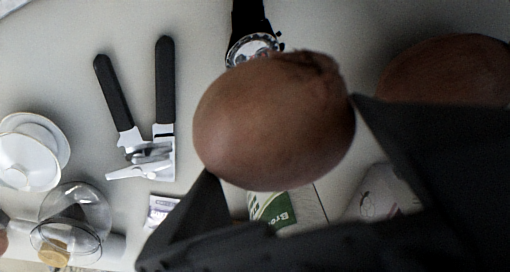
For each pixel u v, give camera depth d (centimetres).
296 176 13.5
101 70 30.2
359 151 31.4
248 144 13.3
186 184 40.8
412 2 22.0
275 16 24.7
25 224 53.7
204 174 16.9
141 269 13.6
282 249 8.4
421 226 6.8
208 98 15.1
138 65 30.5
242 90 13.4
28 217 57.2
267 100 12.7
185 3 25.5
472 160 6.8
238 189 39.2
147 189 43.5
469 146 6.8
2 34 31.6
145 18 27.1
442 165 7.1
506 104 19.7
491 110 7.2
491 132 6.7
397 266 6.7
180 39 27.7
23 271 289.7
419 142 7.9
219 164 15.0
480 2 21.1
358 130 29.8
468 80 19.3
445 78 19.8
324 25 24.3
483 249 7.6
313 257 8.1
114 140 38.3
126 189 44.6
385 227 7.3
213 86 15.2
